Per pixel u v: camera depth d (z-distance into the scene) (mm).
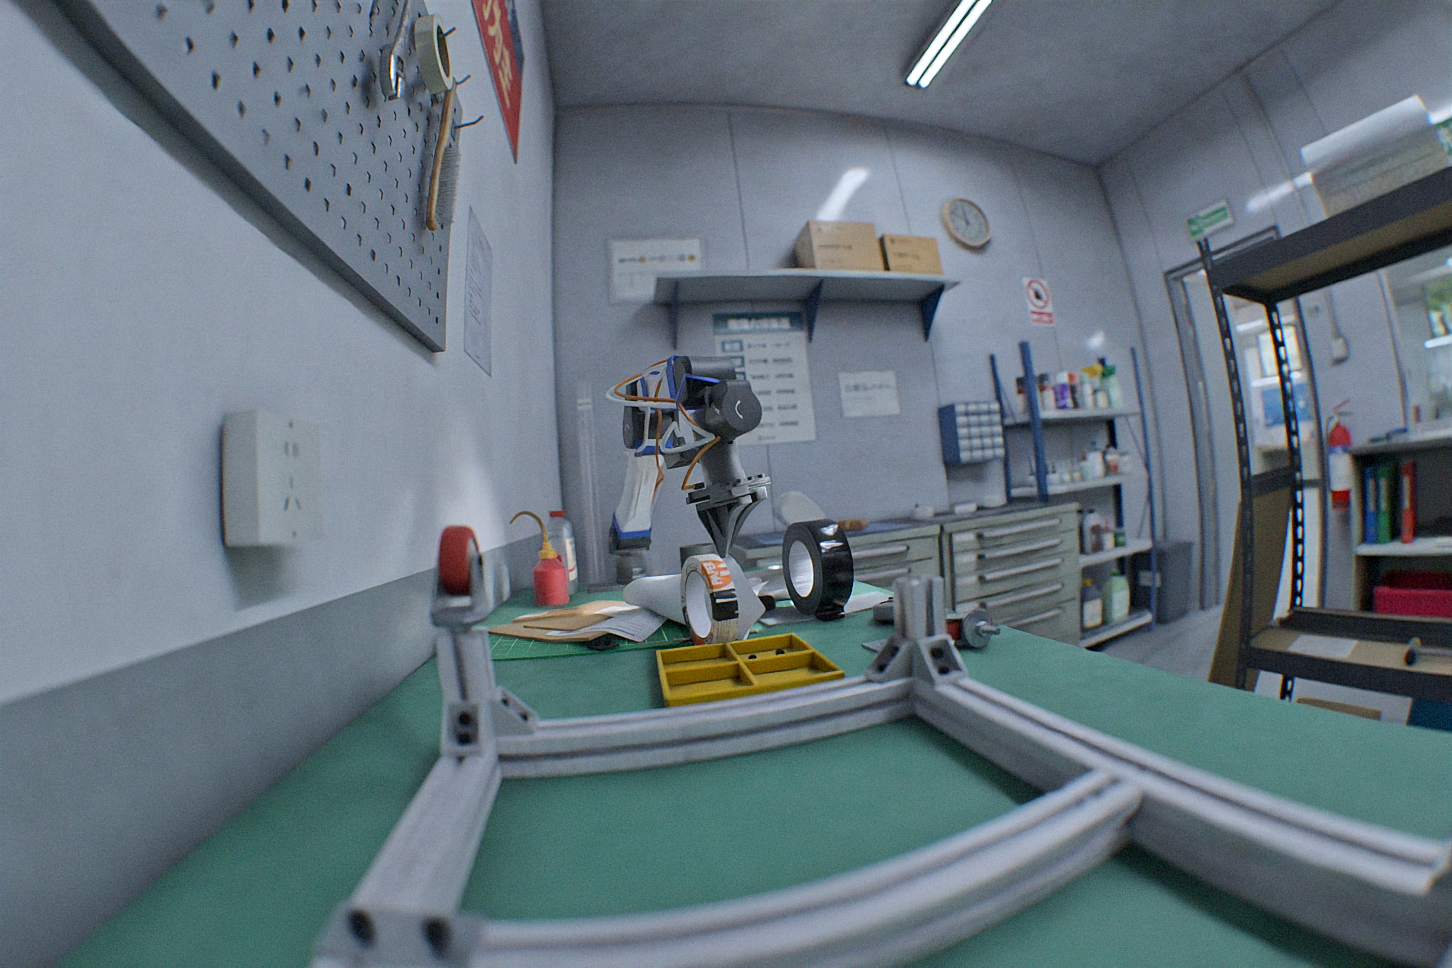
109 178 142
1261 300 961
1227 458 2468
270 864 175
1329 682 572
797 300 2498
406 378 648
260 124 260
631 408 966
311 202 355
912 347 2567
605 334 2361
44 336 117
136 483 192
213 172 238
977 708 298
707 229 2463
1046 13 1644
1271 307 958
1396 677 387
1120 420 2760
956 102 2444
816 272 2200
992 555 1869
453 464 838
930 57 2026
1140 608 2451
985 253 2686
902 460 2514
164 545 212
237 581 282
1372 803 77
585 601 1023
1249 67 1420
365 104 425
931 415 2554
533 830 255
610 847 241
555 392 2313
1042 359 2689
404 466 629
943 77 2158
